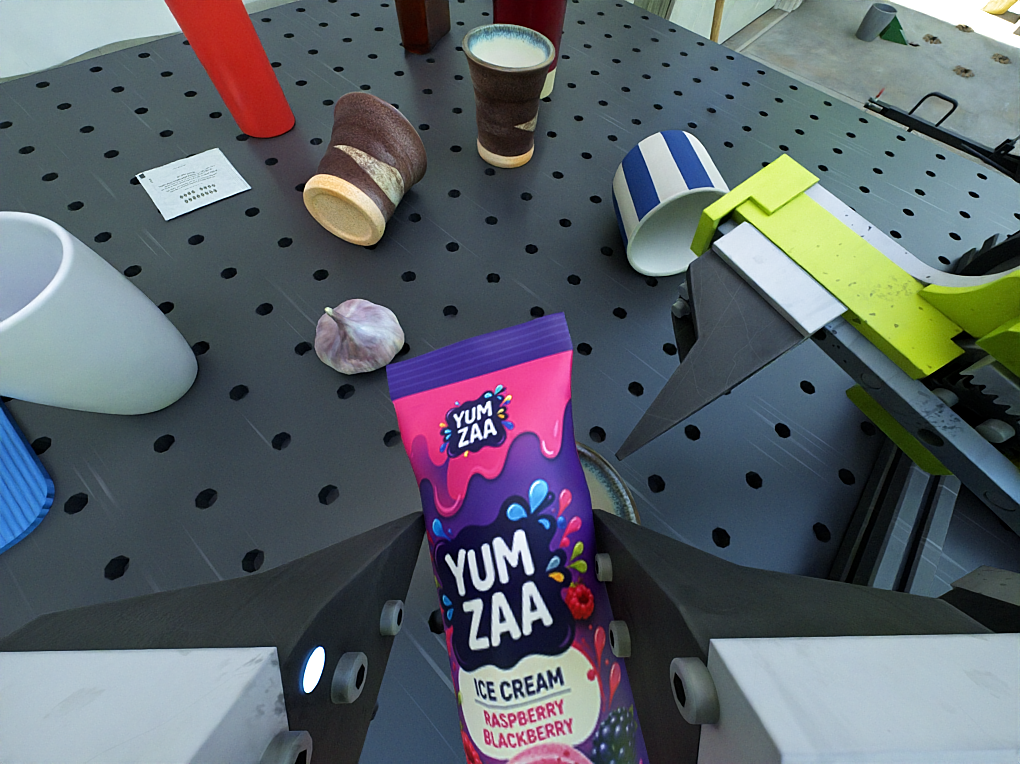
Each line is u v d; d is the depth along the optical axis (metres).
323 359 0.242
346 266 0.304
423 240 0.324
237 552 0.208
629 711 0.078
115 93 0.378
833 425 0.275
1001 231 0.398
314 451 0.236
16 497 0.207
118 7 0.403
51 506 0.210
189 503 0.217
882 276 0.103
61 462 0.221
